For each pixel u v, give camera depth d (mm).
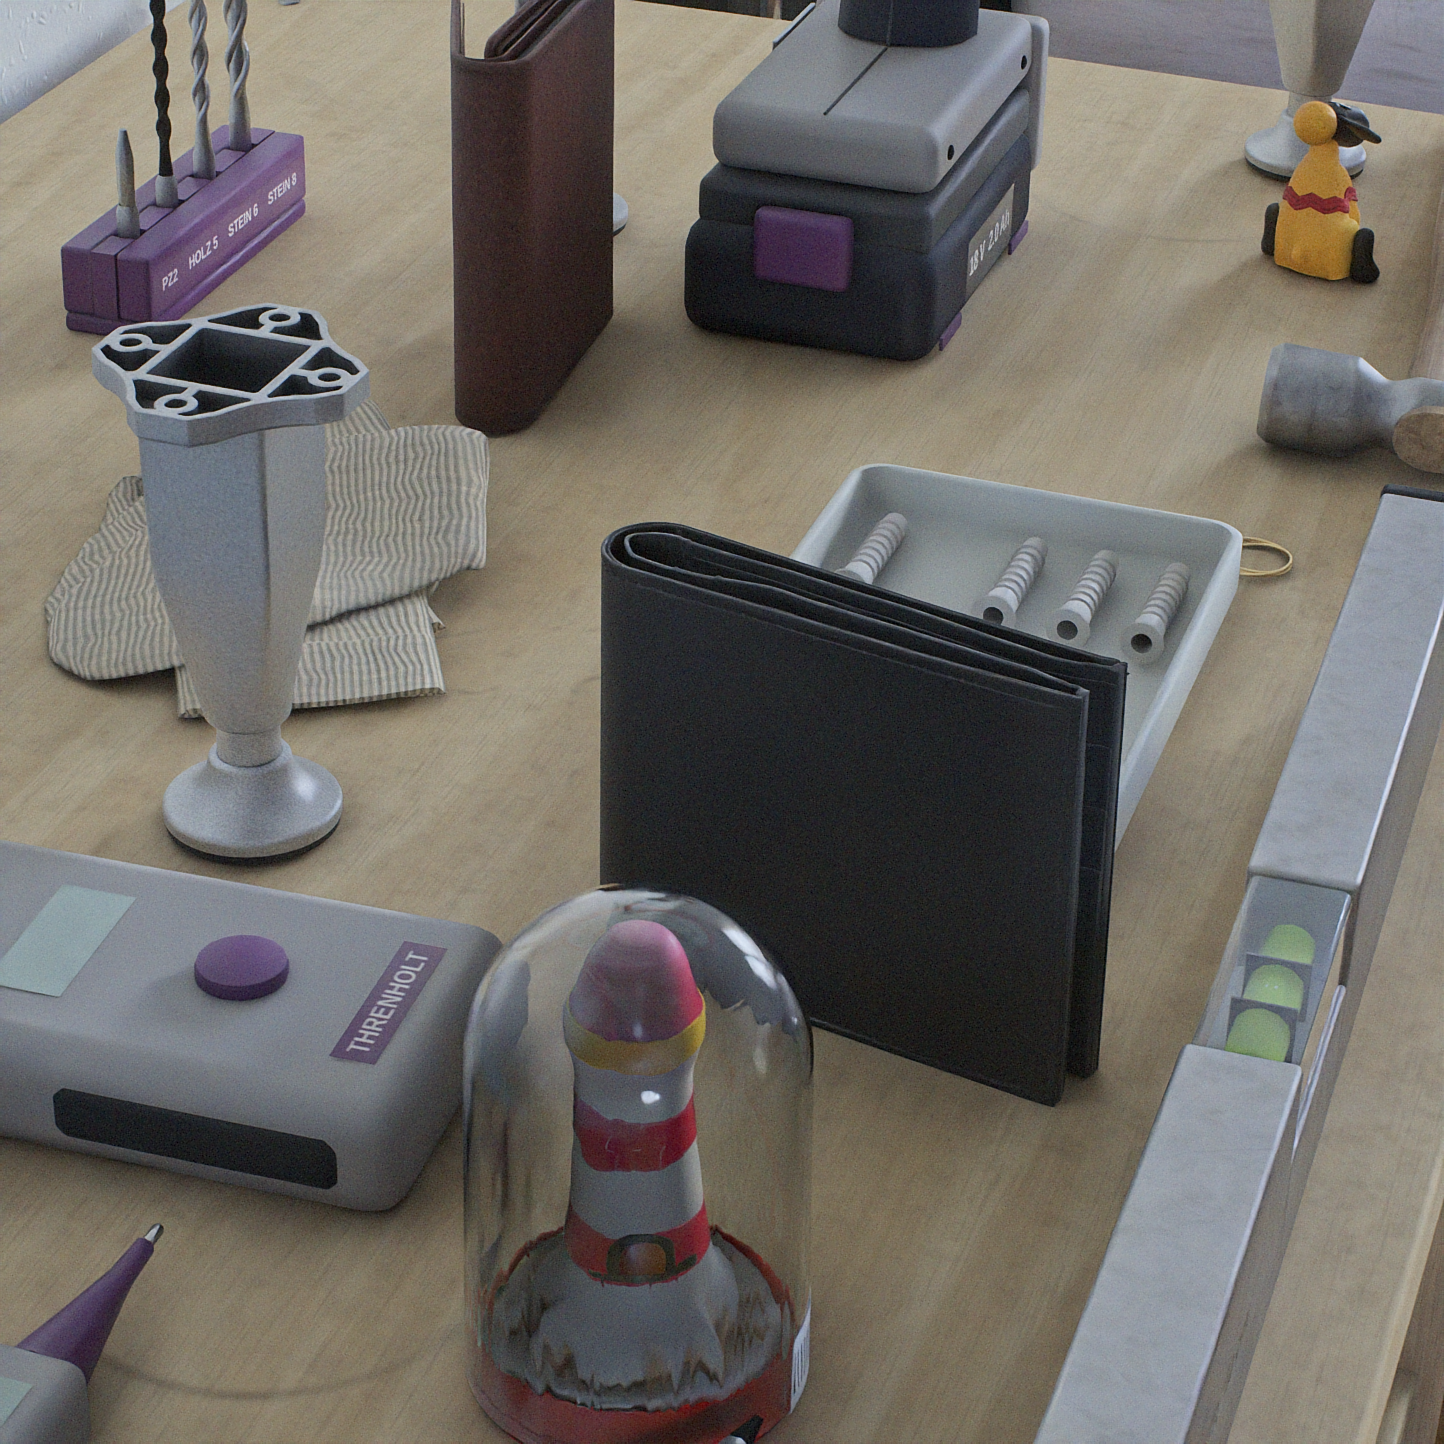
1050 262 1041
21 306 997
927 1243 644
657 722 686
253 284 1013
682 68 1178
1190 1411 531
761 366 972
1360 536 893
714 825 691
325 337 716
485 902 738
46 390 949
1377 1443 1308
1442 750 802
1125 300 1019
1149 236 1061
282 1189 645
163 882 693
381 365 967
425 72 1170
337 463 867
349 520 853
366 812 767
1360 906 666
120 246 969
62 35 1204
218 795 748
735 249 971
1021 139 1041
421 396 950
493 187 892
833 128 957
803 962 695
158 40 971
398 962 671
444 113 1136
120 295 970
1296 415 919
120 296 970
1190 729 807
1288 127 1104
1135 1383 536
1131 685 818
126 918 682
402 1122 637
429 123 1128
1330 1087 676
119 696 808
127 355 709
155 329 720
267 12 1220
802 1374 602
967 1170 663
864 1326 624
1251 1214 573
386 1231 643
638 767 694
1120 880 751
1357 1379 614
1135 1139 673
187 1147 644
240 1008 657
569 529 885
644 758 692
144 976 665
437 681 809
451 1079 658
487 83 877
